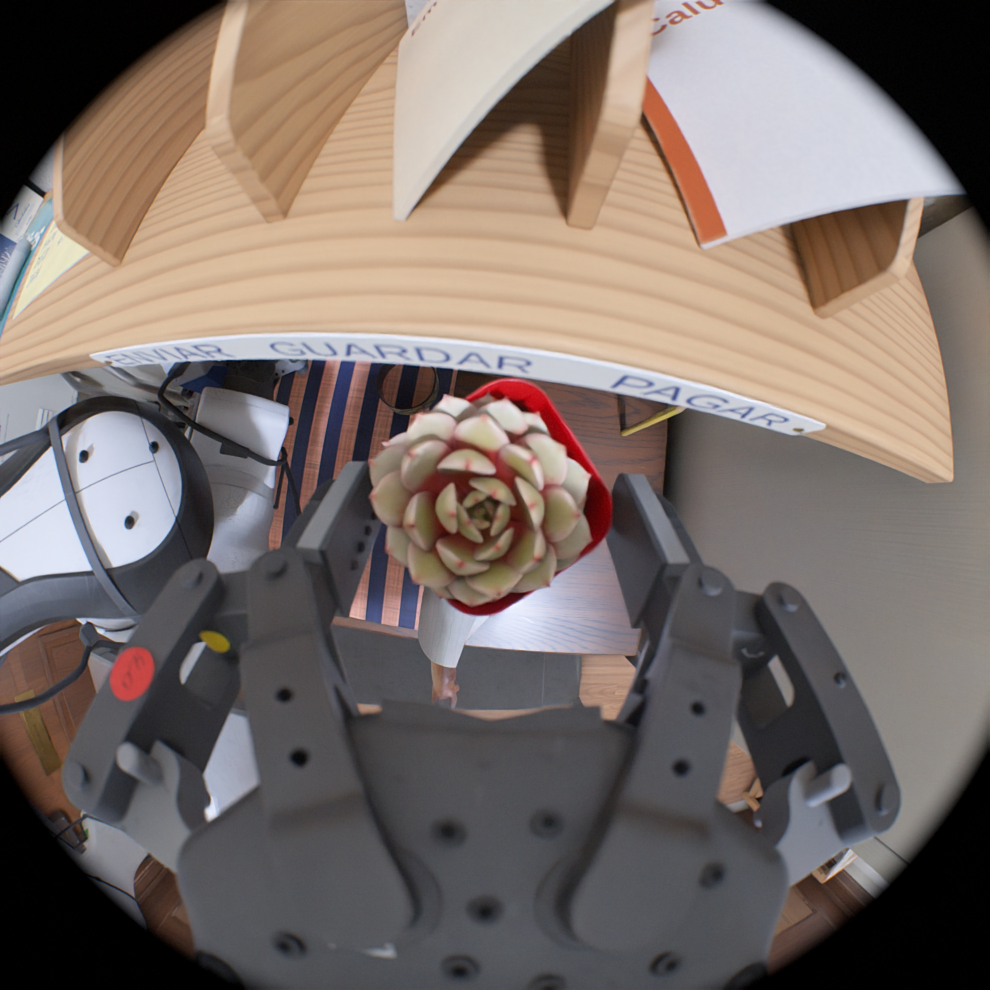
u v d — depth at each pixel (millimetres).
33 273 59
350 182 65
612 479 411
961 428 78
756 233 69
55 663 476
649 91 59
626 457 412
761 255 68
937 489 96
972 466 71
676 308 67
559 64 68
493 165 67
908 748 70
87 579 76
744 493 289
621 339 66
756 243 68
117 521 89
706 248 68
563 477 93
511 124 67
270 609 55
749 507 280
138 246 63
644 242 67
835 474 182
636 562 84
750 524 276
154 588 103
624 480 96
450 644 256
